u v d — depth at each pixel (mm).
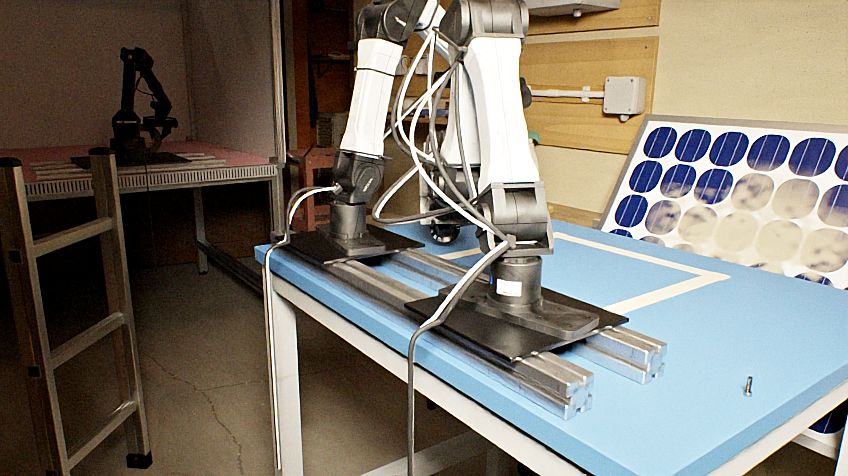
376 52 1002
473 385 678
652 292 958
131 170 2253
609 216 1614
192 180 2355
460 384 698
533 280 711
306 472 1842
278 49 2483
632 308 888
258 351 2673
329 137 4439
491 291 732
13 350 2642
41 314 1377
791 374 686
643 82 1780
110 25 3204
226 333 2861
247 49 2766
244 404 2229
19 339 1383
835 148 1268
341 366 2542
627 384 660
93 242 3848
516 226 710
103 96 3254
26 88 3037
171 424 2089
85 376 2420
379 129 1041
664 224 1489
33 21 2997
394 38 999
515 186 713
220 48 3051
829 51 1411
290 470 1297
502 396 639
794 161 1319
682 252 1196
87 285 3507
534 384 624
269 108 2656
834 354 739
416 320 791
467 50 775
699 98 1687
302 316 3084
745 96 1584
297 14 3936
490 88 744
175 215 3871
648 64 1780
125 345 1749
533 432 607
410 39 2715
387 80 1032
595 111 1958
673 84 1744
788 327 823
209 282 3590
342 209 1031
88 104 3219
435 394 762
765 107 1547
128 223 3757
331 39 4526
